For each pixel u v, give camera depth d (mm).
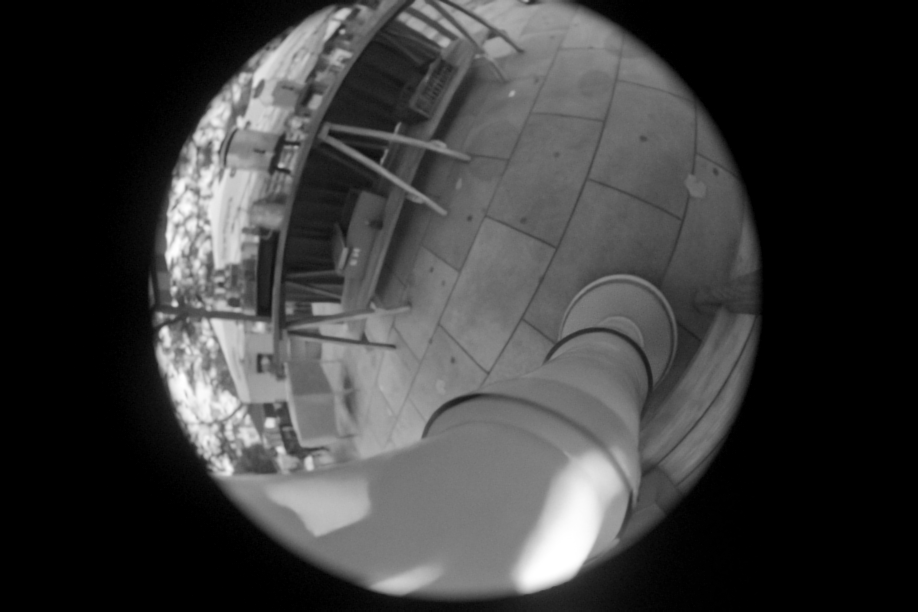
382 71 1018
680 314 443
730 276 197
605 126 598
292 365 1930
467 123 1157
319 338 1071
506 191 948
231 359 3039
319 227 1414
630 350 200
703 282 383
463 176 1149
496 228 980
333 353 2721
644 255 544
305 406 1566
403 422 1424
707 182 331
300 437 1538
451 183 1215
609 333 231
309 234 1386
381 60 960
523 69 854
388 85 1117
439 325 1204
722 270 324
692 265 414
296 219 1249
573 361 151
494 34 727
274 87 526
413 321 1375
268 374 4815
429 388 1235
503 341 918
